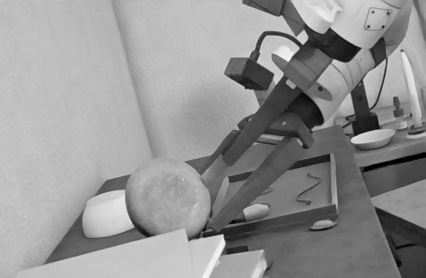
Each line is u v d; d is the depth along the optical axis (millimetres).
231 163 960
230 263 796
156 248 827
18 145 1327
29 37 1510
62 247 1360
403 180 1893
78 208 1568
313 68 860
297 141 1003
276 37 2315
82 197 1611
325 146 1583
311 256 1036
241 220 1205
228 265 793
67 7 1826
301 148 1006
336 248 1040
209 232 1182
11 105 1336
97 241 1344
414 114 1894
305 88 857
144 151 2289
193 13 2317
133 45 2344
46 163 1445
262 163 1004
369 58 1093
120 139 2041
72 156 1609
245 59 1025
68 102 1668
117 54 2233
